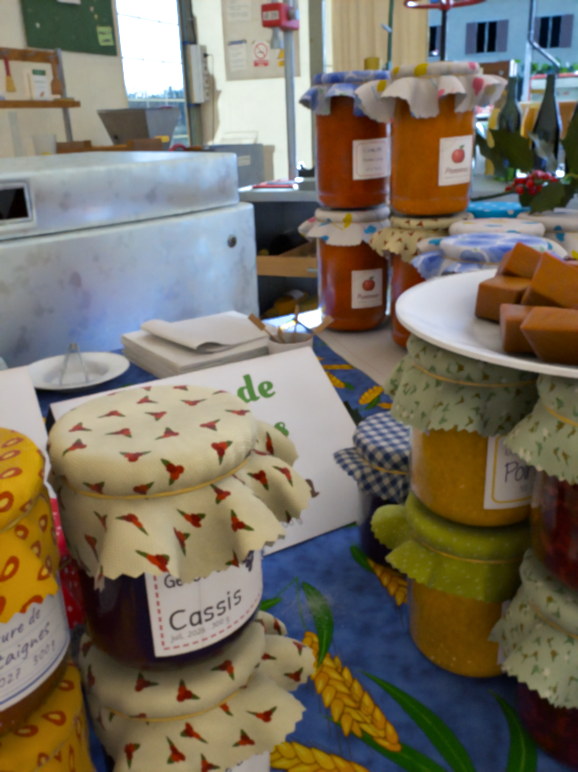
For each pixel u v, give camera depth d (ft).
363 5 16.085
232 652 0.848
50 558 0.719
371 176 2.762
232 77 17.860
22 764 0.727
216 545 0.730
